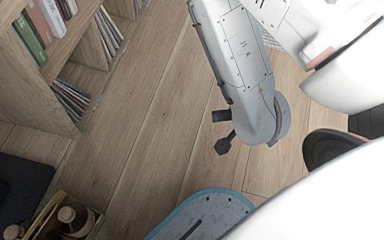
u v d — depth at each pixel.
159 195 1.152
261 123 0.557
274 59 1.528
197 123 1.310
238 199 0.951
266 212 0.186
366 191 0.200
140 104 1.318
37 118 0.976
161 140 1.254
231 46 0.515
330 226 0.187
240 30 0.522
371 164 0.210
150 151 1.227
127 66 1.399
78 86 1.162
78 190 1.123
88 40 1.055
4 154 1.132
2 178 1.093
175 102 1.344
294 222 0.185
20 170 1.113
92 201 1.112
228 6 0.505
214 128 1.310
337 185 0.200
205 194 0.945
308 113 1.405
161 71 1.410
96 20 1.018
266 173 1.245
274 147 1.304
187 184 1.184
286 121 0.584
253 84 0.549
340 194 0.197
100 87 1.172
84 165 1.168
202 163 1.231
